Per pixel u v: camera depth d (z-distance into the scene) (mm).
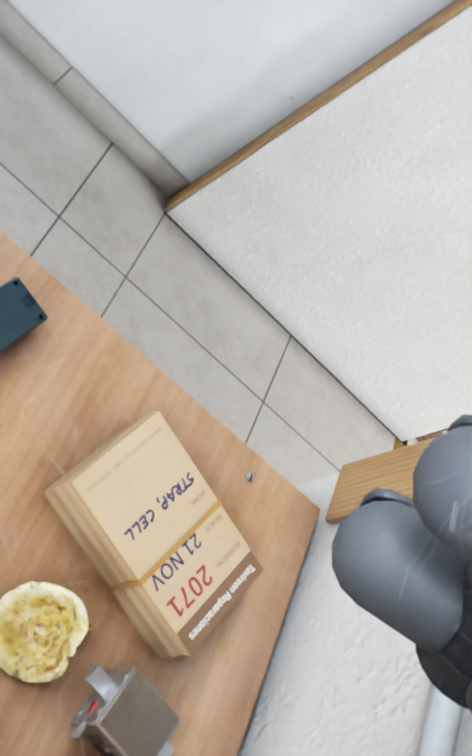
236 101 1774
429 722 529
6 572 572
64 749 564
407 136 1650
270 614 710
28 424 613
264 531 731
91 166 1888
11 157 1756
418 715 572
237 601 691
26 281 645
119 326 1815
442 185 1705
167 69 1770
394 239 1839
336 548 150
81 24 1757
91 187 1871
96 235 1843
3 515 582
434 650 145
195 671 647
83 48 1797
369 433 2252
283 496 756
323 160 1750
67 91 1881
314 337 2139
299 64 1669
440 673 146
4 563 573
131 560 593
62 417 633
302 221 1883
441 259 1839
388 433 2304
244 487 730
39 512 600
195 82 1772
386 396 2214
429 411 2204
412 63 1540
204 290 2006
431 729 525
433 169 1685
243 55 1692
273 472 757
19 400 614
